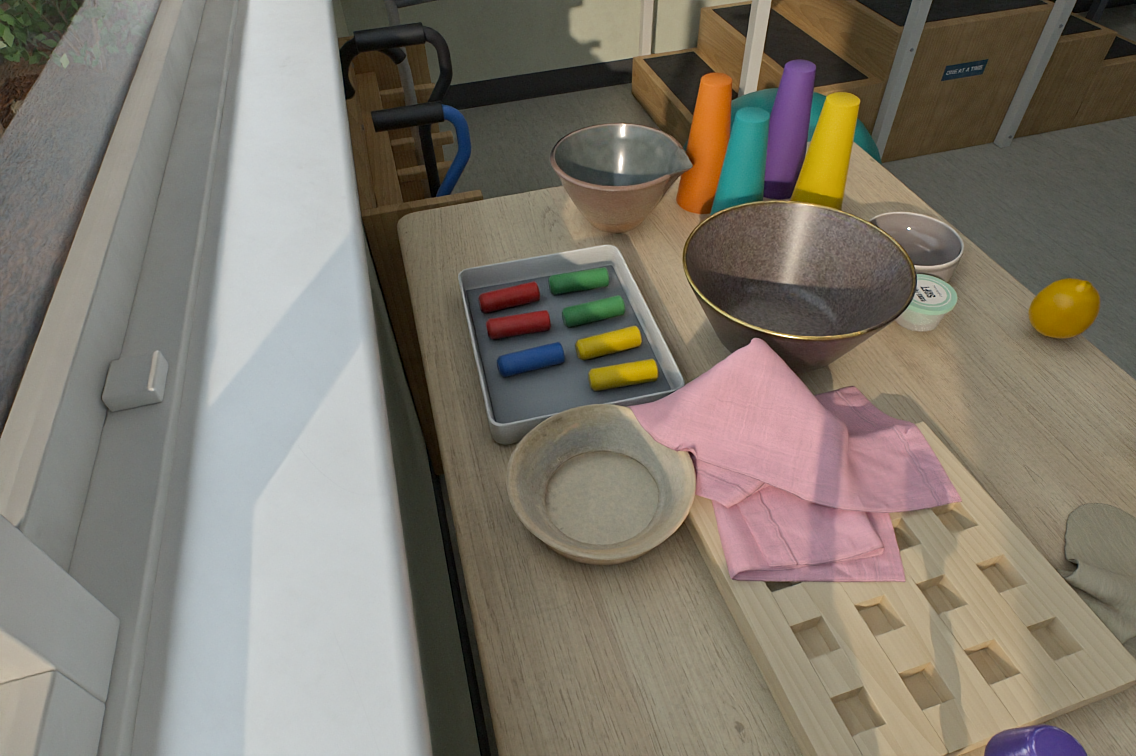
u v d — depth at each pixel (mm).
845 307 803
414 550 801
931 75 2290
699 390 651
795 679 526
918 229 925
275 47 886
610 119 2803
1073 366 777
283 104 771
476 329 847
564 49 2862
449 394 782
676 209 1020
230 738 318
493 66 2834
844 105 841
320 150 696
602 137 996
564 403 759
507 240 982
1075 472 680
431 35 1135
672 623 591
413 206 1125
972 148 2544
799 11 2618
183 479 420
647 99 2788
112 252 505
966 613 556
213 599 366
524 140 2709
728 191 887
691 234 779
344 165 674
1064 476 677
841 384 771
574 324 832
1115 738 518
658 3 2833
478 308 874
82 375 426
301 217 614
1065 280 770
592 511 664
